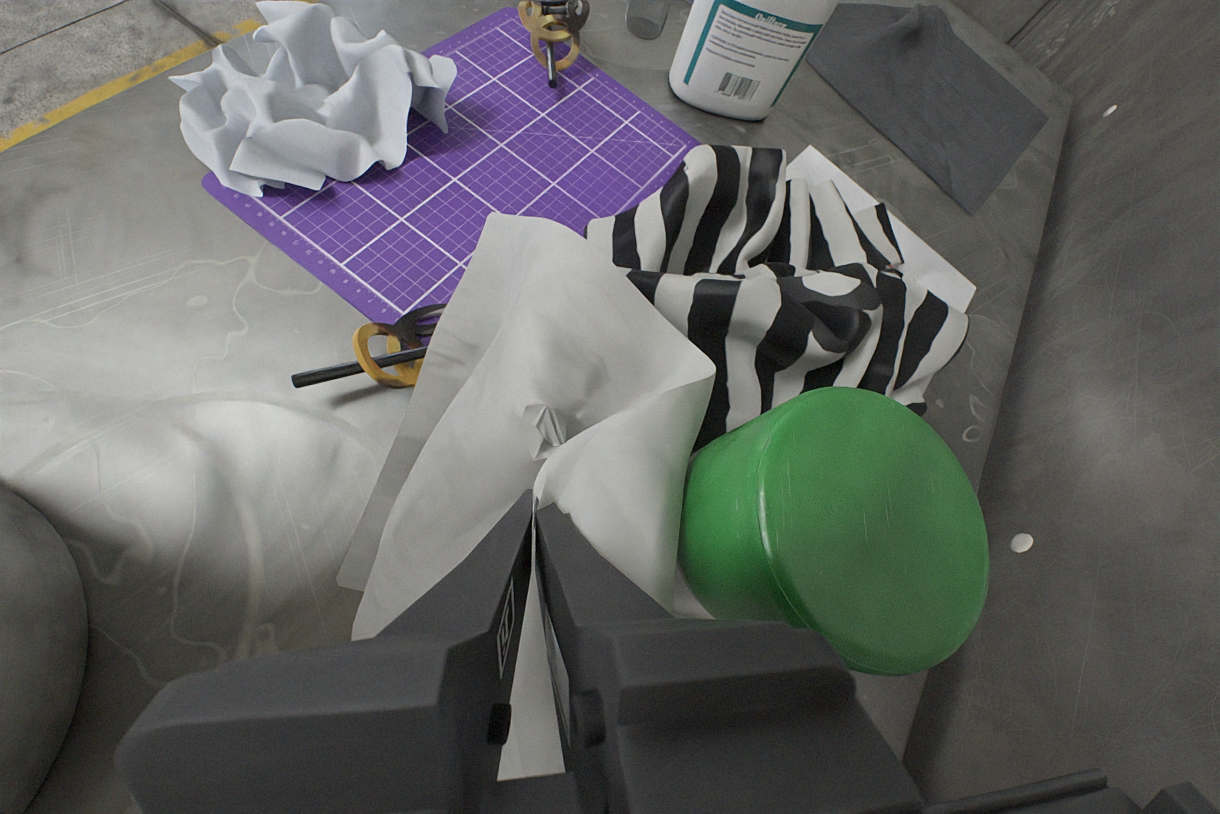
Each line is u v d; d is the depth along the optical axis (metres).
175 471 0.211
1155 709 0.184
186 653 0.190
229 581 0.202
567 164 0.331
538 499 0.113
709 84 0.370
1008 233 0.451
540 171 0.323
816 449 0.096
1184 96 0.420
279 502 0.218
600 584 0.078
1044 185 0.504
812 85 0.452
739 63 0.352
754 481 0.092
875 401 0.105
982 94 0.538
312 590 0.209
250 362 0.235
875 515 0.094
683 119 0.385
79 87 1.181
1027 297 0.442
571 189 0.324
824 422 0.099
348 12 0.334
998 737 0.228
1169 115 0.423
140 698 0.181
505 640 0.079
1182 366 0.266
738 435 0.112
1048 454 0.310
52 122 1.131
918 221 0.419
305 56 0.275
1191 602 0.195
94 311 0.224
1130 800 0.059
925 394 0.347
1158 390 0.270
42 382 0.208
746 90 0.373
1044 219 0.479
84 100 1.173
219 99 0.268
